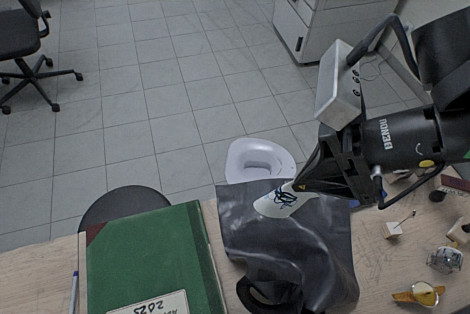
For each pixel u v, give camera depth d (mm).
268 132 1893
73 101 2004
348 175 275
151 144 1818
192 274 506
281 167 1607
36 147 1784
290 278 487
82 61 2237
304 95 2089
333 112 209
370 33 214
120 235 541
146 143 1821
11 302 495
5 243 1458
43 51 2292
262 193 606
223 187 633
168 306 477
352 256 550
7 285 509
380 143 252
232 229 560
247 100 2051
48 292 505
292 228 526
